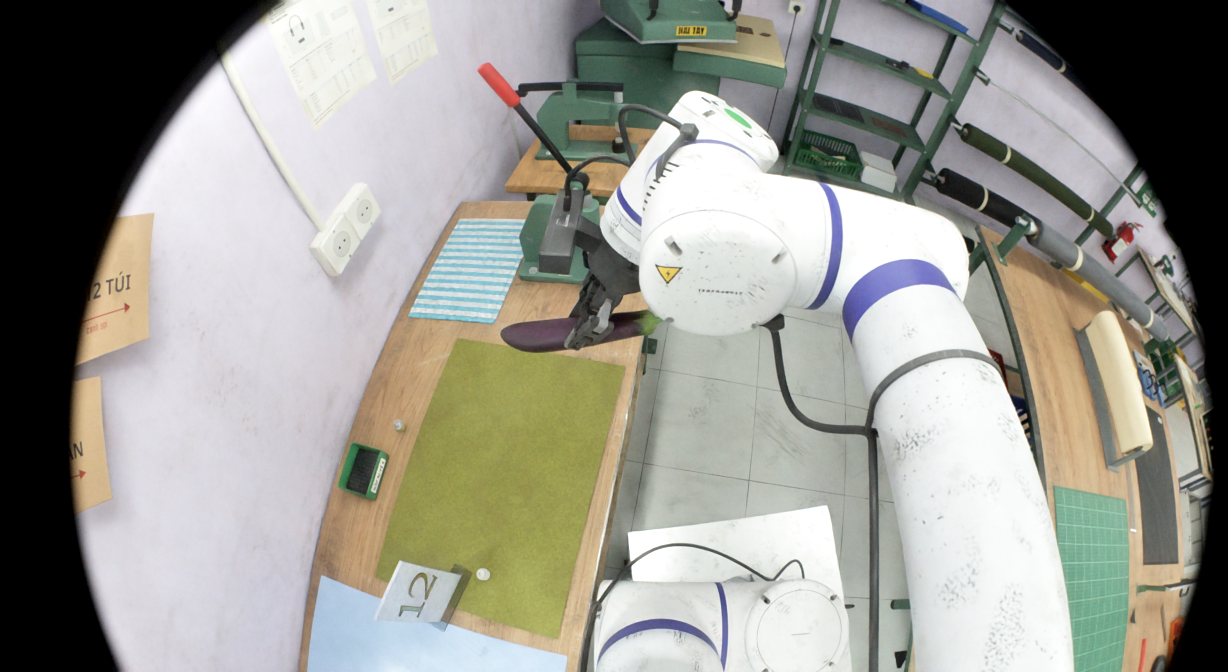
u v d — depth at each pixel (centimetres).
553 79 136.5
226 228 37.0
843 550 154.0
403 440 81.4
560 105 95.7
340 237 61.4
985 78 113.0
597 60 139.1
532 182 108.3
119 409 24.4
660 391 174.6
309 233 56.2
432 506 76.7
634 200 35.3
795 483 162.8
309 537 71.2
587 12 137.8
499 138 115.0
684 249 23.1
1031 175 148.9
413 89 66.1
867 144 212.1
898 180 229.9
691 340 183.1
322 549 72.8
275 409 58.6
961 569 14.7
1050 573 12.2
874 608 21.0
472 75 84.9
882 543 154.8
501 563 73.7
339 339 73.6
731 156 26.1
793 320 188.7
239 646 47.7
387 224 78.5
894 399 20.6
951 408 17.5
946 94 133.9
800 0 130.7
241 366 48.5
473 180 109.4
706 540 85.4
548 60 124.7
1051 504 73.6
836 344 185.2
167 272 28.5
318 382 69.7
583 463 80.3
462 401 84.1
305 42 31.5
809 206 23.9
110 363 21.7
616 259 41.7
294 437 64.8
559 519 76.7
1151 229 128.5
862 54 139.6
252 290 47.0
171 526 35.2
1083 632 61.4
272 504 59.8
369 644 67.0
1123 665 55.6
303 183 49.7
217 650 41.8
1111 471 76.9
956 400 17.4
